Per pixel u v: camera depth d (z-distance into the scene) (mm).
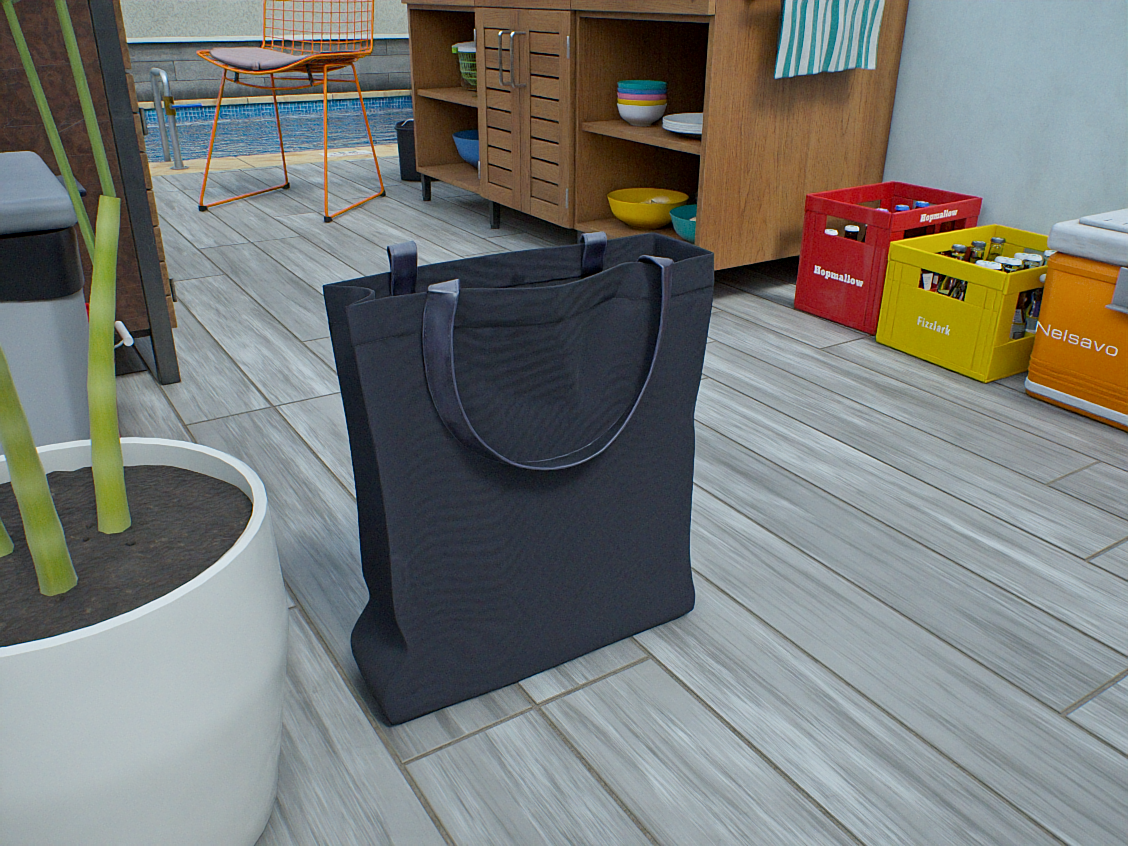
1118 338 1549
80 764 609
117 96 1517
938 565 1206
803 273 2134
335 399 1675
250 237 2757
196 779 678
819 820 832
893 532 1279
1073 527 1295
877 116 2212
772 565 1203
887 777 879
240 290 2273
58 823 624
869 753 906
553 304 813
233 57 2887
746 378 1785
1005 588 1161
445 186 3503
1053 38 1887
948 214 2005
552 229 2888
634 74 2381
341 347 838
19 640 613
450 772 879
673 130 2088
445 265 880
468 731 928
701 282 935
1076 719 952
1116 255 1516
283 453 1479
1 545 702
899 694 983
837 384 1763
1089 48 1833
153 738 633
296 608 1109
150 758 636
